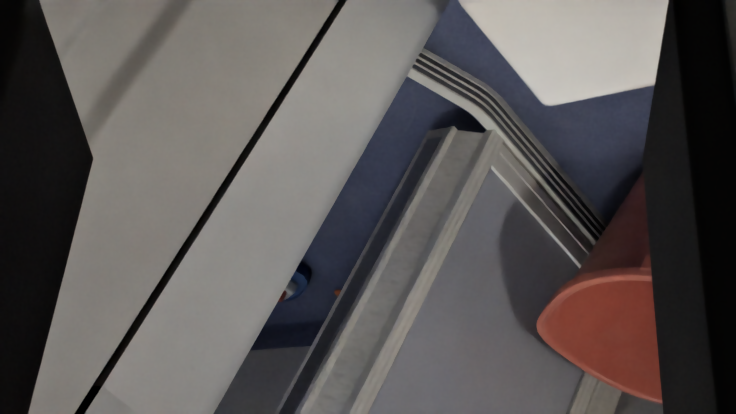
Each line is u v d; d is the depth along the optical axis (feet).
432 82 5.794
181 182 1.236
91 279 1.156
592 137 5.897
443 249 5.560
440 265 5.533
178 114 1.244
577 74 1.472
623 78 1.452
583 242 6.235
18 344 0.224
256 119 1.308
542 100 1.525
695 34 0.208
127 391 1.163
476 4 1.443
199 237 1.238
